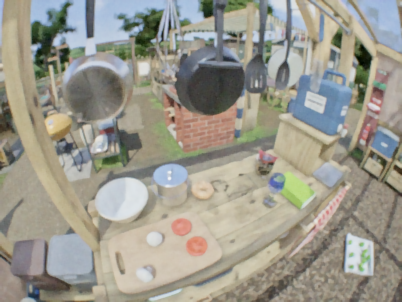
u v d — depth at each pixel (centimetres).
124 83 37.0
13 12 10.8
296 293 80.4
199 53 42.6
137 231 50.5
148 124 335.2
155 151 250.4
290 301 75.8
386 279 52.0
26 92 20.7
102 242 46.0
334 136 66.7
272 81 443.3
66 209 34.3
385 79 150.5
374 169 178.4
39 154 26.0
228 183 75.2
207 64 31.6
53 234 111.6
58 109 465.4
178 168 65.0
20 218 111.4
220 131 255.4
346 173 77.0
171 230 52.0
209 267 42.2
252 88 41.8
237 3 1620.0
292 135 82.7
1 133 307.3
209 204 64.6
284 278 94.1
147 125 331.0
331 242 112.6
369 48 131.5
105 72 33.0
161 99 439.1
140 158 233.8
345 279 75.6
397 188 137.2
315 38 80.8
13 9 10.4
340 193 70.1
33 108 23.7
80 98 33.5
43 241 48.2
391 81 144.5
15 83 17.8
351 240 101.8
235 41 908.6
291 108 378.9
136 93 573.6
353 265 79.4
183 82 45.1
